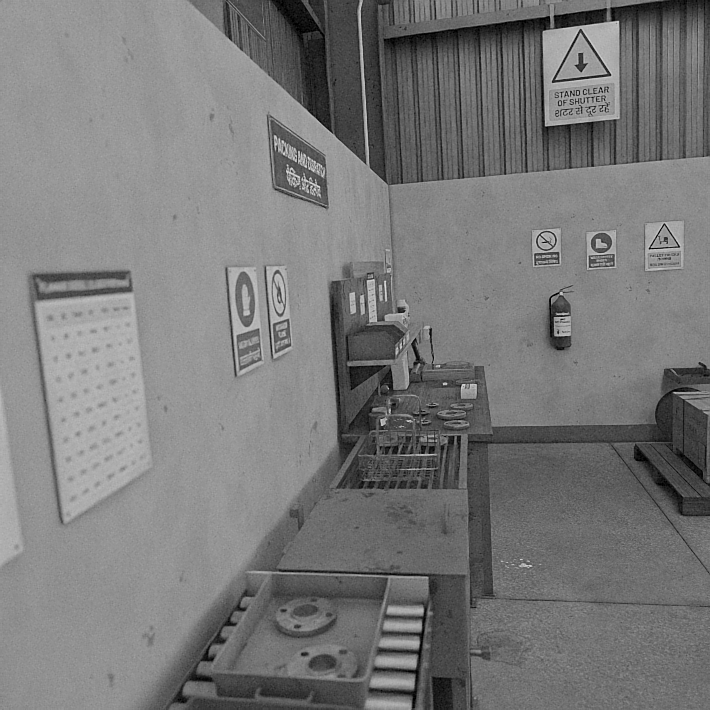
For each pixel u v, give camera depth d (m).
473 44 5.783
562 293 5.353
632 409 5.507
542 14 5.443
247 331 1.943
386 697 1.269
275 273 2.244
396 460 2.643
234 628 1.553
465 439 2.922
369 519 2.056
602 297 5.422
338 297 3.084
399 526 1.986
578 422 5.609
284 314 2.333
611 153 5.721
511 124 5.819
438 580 1.674
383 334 3.281
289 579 1.670
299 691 1.252
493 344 5.652
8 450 0.936
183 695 1.336
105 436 1.182
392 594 1.672
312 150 2.856
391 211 5.654
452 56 5.831
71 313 1.096
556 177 5.355
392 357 3.124
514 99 5.785
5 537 0.924
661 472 4.400
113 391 1.214
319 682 1.239
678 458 4.667
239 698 1.282
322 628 1.500
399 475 2.452
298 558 1.810
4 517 0.923
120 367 1.241
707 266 5.233
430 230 5.614
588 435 5.608
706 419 4.094
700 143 5.550
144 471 1.315
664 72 5.524
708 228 5.191
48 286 1.039
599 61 5.388
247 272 1.963
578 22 5.595
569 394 5.590
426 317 5.730
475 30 5.789
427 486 2.527
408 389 4.229
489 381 5.706
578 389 5.569
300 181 2.629
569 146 5.772
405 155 6.036
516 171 5.871
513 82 5.768
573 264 5.428
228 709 1.190
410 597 1.664
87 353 1.137
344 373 3.133
